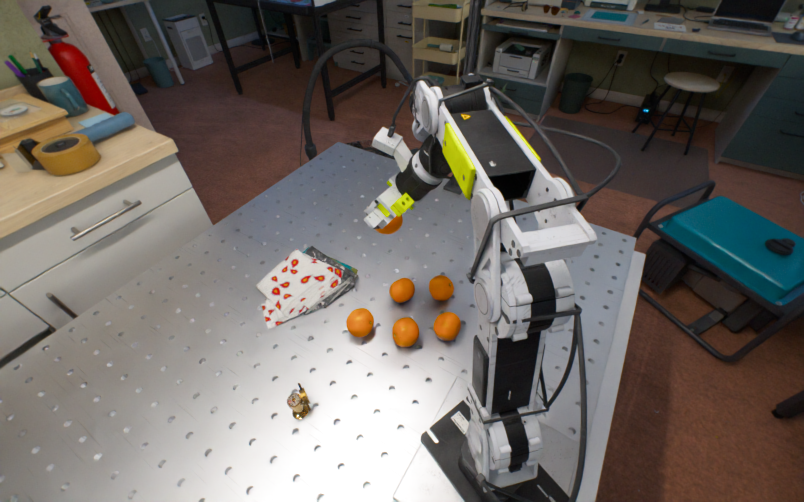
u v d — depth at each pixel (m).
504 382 0.410
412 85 0.459
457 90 0.414
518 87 2.867
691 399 1.359
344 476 0.578
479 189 0.319
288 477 0.578
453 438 0.590
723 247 1.363
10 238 0.773
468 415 0.616
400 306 0.812
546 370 0.701
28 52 1.098
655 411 1.330
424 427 0.629
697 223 1.460
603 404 0.657
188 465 0.592
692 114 2.988
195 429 0.632
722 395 1.368
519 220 1.017
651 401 1.356
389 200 0.554
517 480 0.482
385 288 0.850
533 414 0.433
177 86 3.615
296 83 3.634
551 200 0.321
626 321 0.781
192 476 0.581
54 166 0.822
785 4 2.377
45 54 1.130
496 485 0.478
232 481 0.575
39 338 1.072
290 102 3.309
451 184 1.124
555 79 2.937
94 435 0.627
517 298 0.307
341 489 0.566
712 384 1.399
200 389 0.682
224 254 0.936
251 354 0.733
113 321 0.793
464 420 0.610
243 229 1.004
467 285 0.853
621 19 2.407
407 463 0.590
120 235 0.961
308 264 0.867
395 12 3.186
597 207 2.176
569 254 0.287
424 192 0.563
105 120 0.949
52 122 0.960
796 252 1.341
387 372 0.702
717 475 1.184
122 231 0.962
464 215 1.035
